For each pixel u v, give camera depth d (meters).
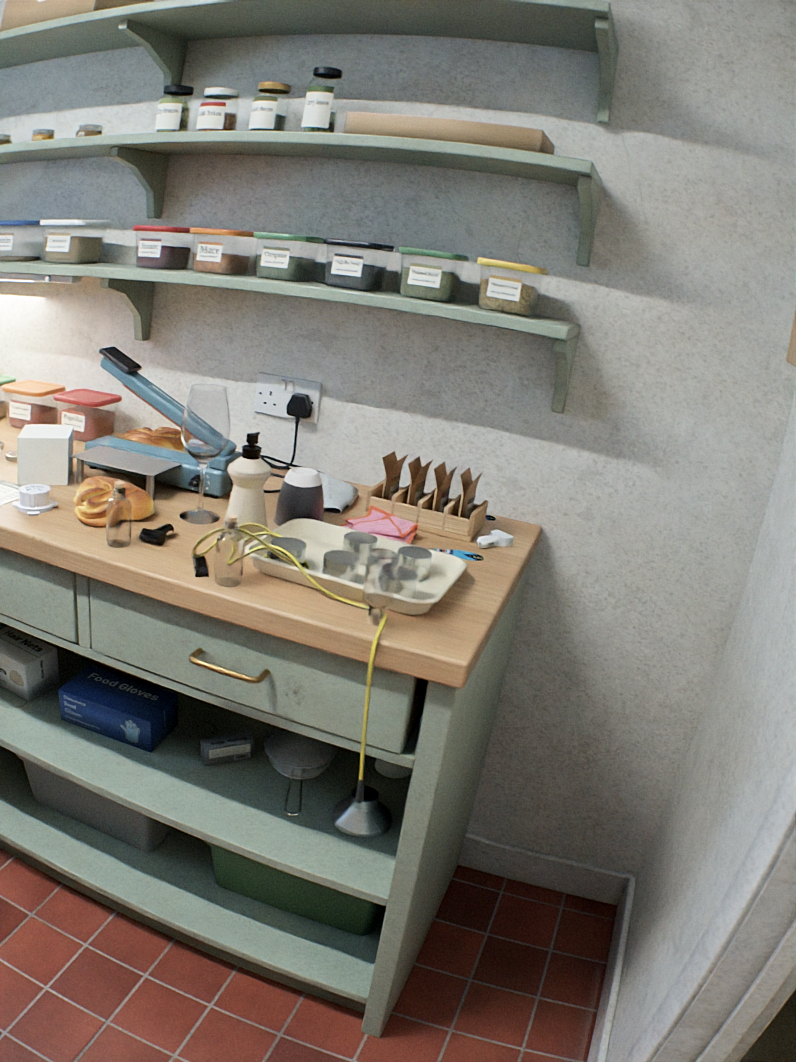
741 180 1.220
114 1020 1.255
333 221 1.485
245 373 1.646
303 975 1.338
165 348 1.688
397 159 1.341
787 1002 1.431
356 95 1.385
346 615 1.072
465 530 1.394
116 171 1.591
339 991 1.321
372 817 1.345
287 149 1.344
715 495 1.419
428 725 1.059
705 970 0.838
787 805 0.756
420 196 1.417
